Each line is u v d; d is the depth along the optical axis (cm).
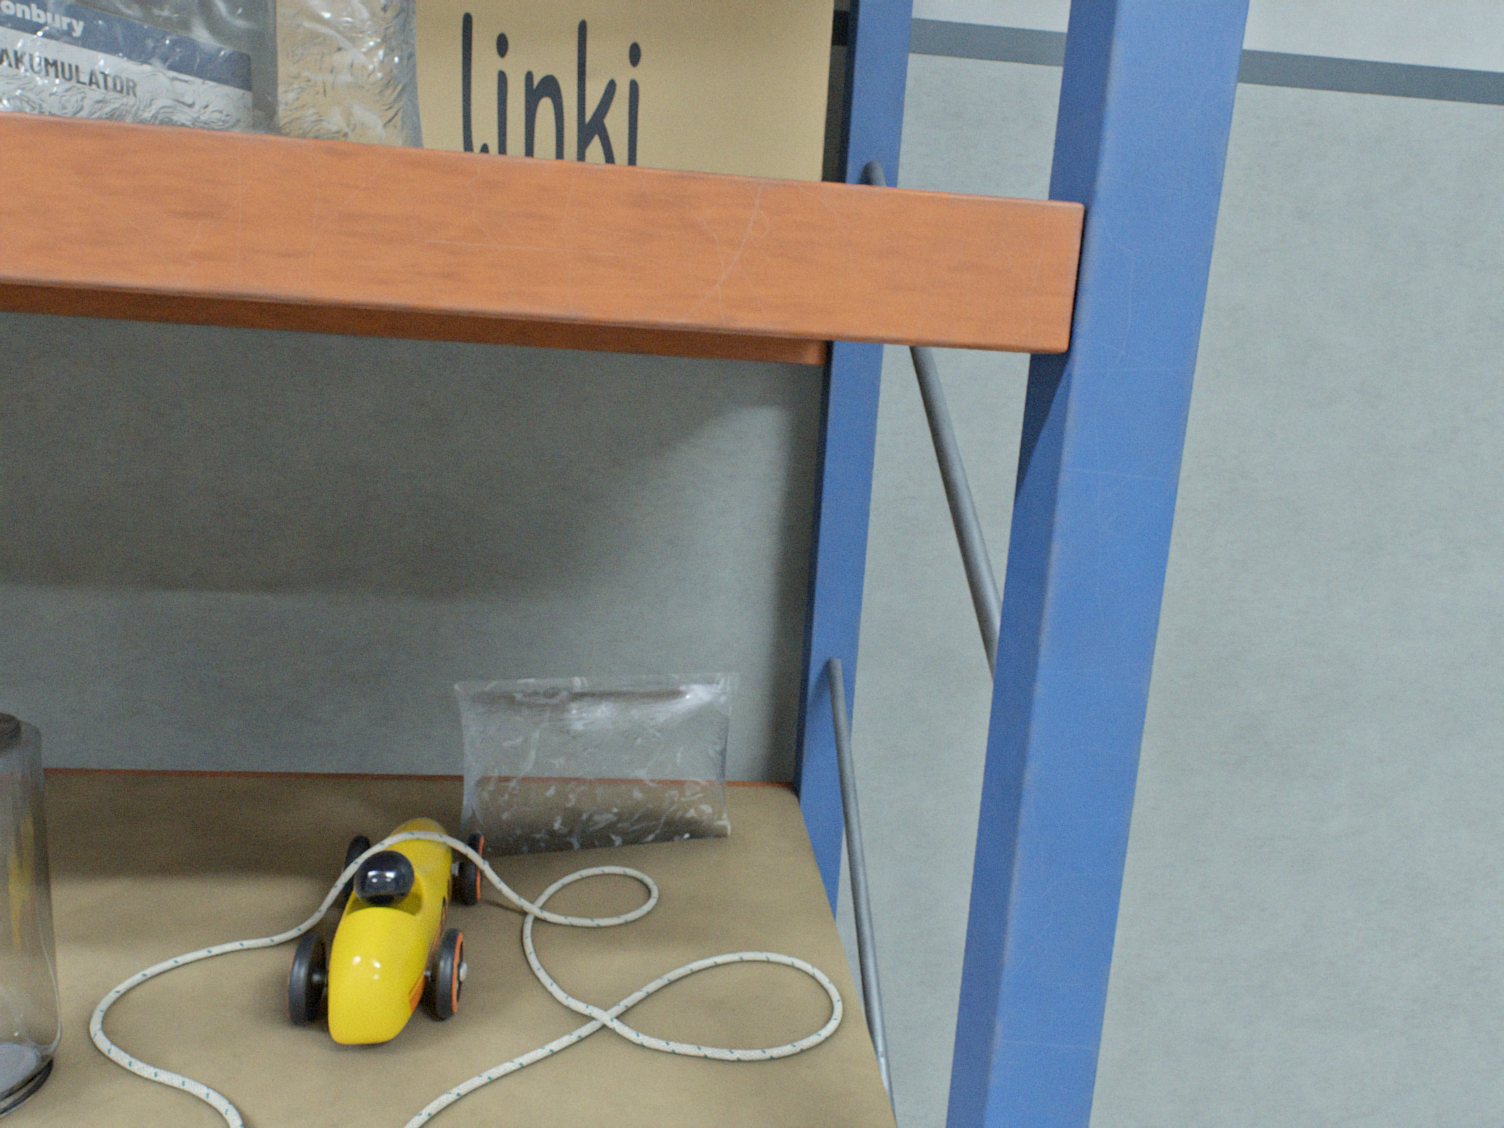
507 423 79.2
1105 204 29.1
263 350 76.6
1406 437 86.3
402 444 78.8
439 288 28.1
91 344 75.4
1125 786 32.9
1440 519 88.0
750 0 49.0
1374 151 81.3
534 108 49.9
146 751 81.7
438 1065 48.0
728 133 50.2
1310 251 82.4
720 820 76.2
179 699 81.2
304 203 27.4
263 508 78.8
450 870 59.6
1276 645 89.0
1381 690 90.8
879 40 70.3
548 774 85.2
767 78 49.7
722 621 84.0
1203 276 29.8
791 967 57.7
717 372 79.9
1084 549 31.1
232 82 53.5
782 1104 46.8
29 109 47.1
